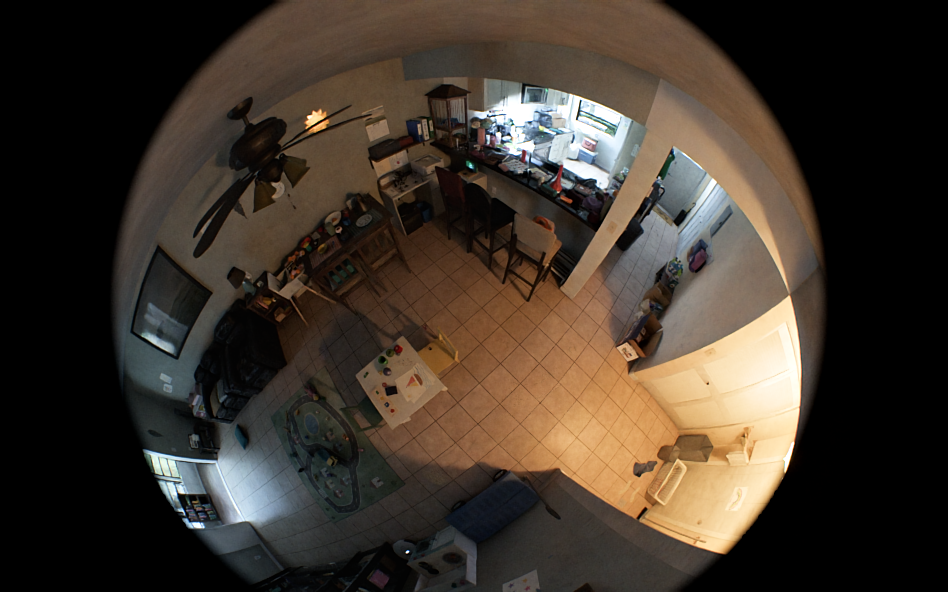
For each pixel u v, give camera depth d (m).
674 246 2.966
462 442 1.802
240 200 1.126
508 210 2.123
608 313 2.370
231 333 1.576
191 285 0.919
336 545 0.982
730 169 0.283
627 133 2.522
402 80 1.448
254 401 1.824
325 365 2.153
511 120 2.804
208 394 1.255
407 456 1.725
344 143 1.688
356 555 0.904
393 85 1.447
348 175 2.045
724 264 1.032
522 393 2.010
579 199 1.689
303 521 1.073
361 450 1.691
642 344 2.055
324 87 0.974
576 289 2.297
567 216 2.146
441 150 2.713
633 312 2.358
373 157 2.003
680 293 1.880
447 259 2.783
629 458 1.520
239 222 1.256
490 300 2.498
